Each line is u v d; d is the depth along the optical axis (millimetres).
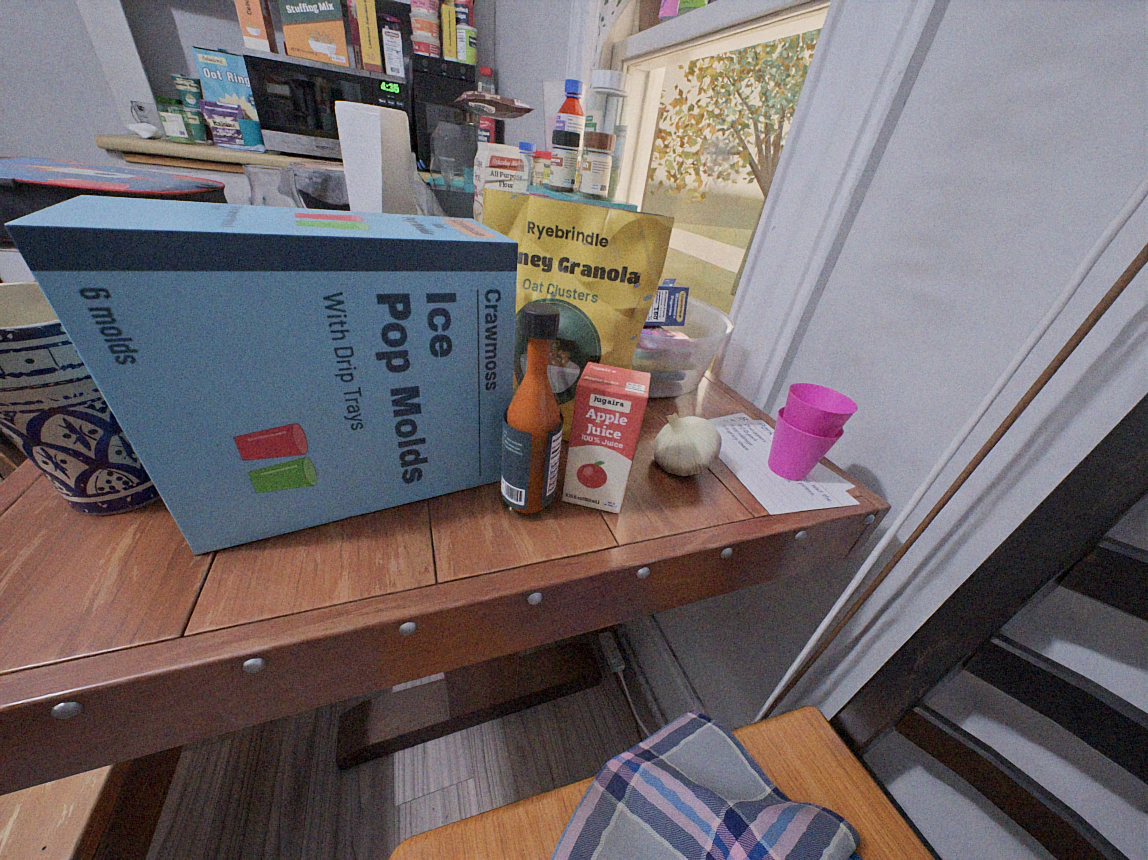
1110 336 304
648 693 990
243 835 729
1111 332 303
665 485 384
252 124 1620
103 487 273
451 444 315
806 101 482
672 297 541
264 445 250
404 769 830
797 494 394
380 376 262
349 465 284
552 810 331
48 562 251
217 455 240
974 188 366
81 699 202
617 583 308
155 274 188
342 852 725
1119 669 316
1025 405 314
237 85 1659
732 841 300
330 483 284
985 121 355
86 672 206
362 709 848
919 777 460
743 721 727
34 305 262
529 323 249
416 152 1850
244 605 244
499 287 268
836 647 541
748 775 364
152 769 478
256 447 248
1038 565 282
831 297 499
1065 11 308
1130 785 317
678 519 348
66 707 199
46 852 368
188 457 234
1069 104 311
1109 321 303
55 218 175
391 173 873
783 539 359
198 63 1595
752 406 543
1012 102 339
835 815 325
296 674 244
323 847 728
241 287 205
